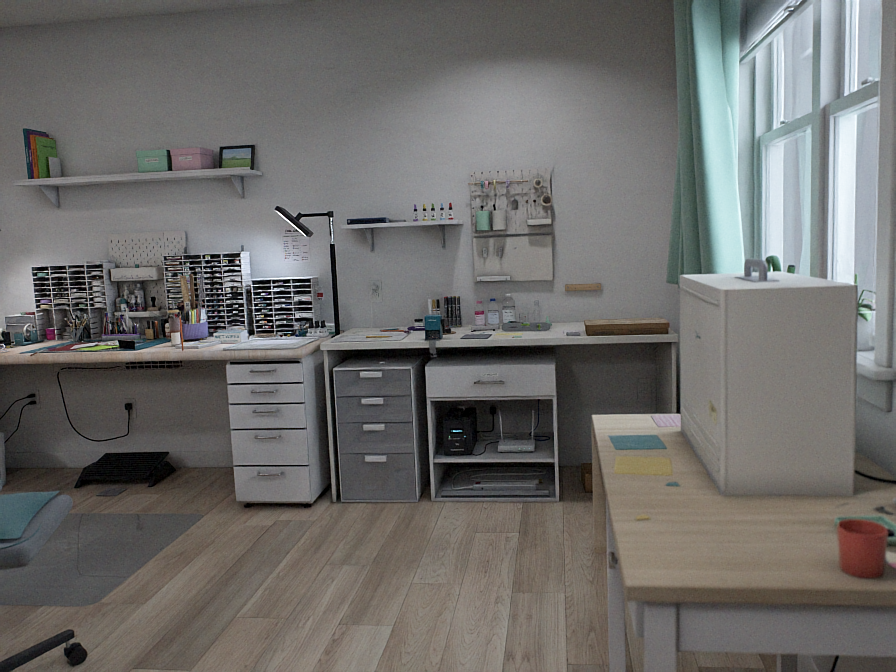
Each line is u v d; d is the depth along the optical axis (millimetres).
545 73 3936
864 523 1078
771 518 1264
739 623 1078
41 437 4542
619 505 1353
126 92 4226
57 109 4287
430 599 2691
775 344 1338
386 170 4098
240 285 4108
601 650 2316
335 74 4071
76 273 4302
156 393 4416
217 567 3035
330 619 2578
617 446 1719
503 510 3530
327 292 4218
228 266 4101
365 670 2263
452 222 3867
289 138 4143
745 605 1074
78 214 4346
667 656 1085
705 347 1499
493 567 2928
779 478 1364
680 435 1792
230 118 4170
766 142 2729
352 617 2585
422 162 4069
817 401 1340
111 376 4439
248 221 4226
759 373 1347
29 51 4268
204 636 2500
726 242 2701
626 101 3903
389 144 4079
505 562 2969
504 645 2368
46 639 2307
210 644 2448
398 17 3995
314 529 3394
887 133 1476
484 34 3951
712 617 1082
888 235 1484
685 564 1105
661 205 3942
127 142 4259
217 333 3864
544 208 3994
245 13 4092
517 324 3760
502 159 4015
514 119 3983
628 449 1694
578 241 4016
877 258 1537
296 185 4169
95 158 4294
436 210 4090
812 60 2186
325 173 4141
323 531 3366
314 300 4084
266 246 4230
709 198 2658
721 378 1358
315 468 3711
